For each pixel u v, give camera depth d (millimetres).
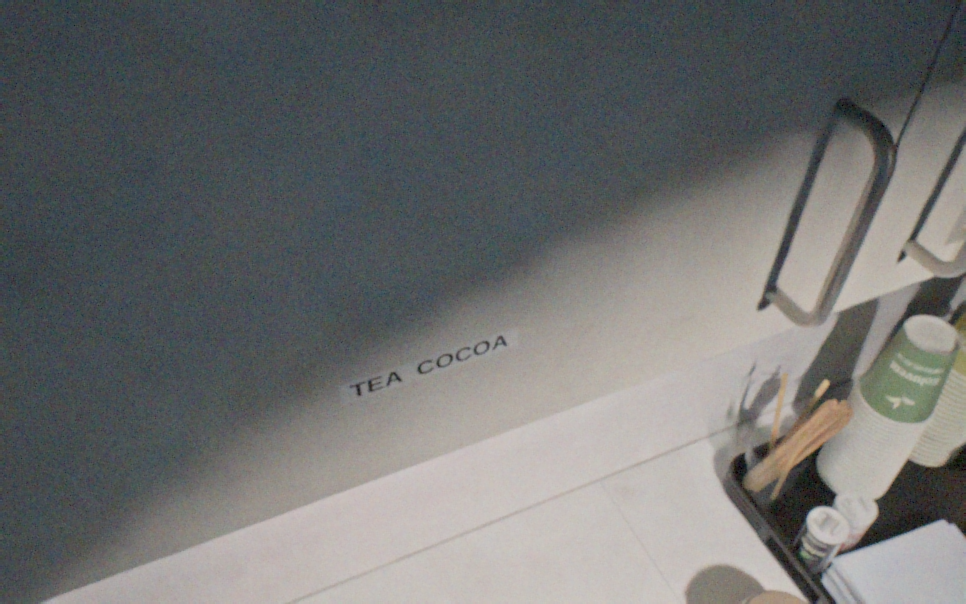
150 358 264
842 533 940
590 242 317
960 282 1161
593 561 1014
